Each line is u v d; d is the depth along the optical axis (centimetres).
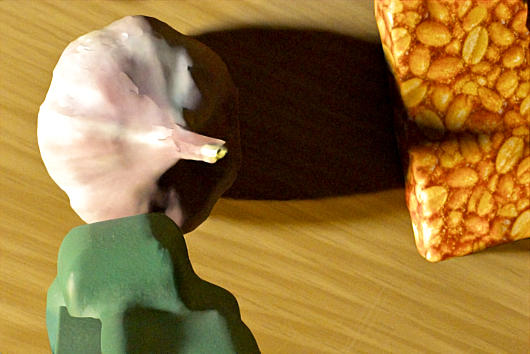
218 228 31.1
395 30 30.0
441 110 30.6
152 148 25.9
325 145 31.5
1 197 29.6
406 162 31.3
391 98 31.3
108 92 26.0
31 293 30.2
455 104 30.7
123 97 26.0
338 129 31.5
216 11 30.2
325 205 31.8
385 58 31.1
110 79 26.0
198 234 31.0
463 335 33.4
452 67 30.5
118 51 26.4
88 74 26.2
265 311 31.8
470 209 31.3
